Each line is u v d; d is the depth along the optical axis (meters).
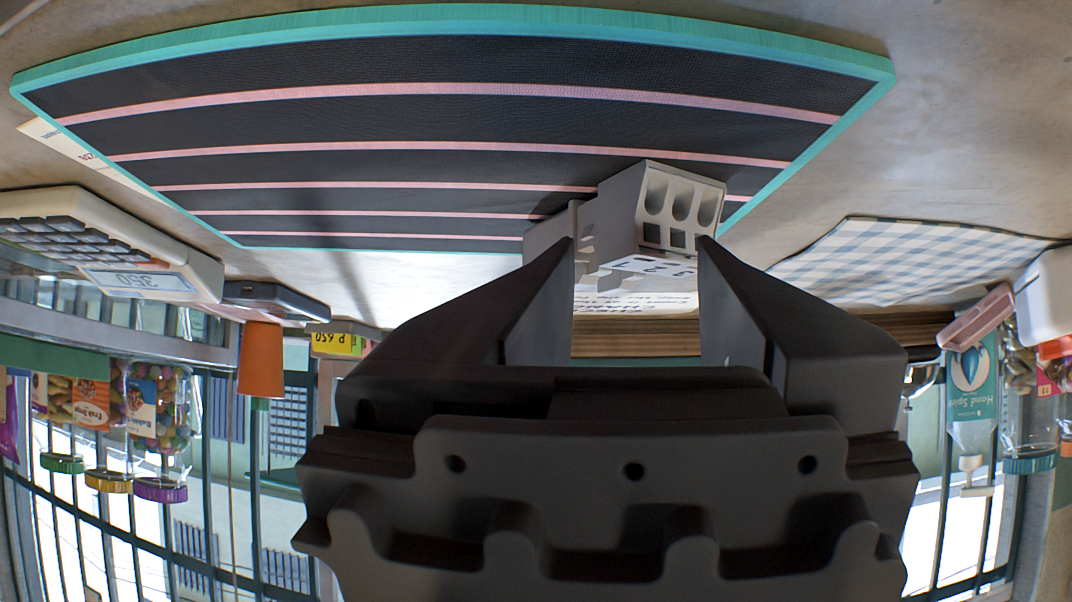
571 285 0.148
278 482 2.708
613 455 0.060
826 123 0.127
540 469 0.062
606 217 0.171
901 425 0.607
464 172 0.172
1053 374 0.431
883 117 0.128
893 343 0.072
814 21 0.096
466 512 0.065
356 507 0.063
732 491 0.059
